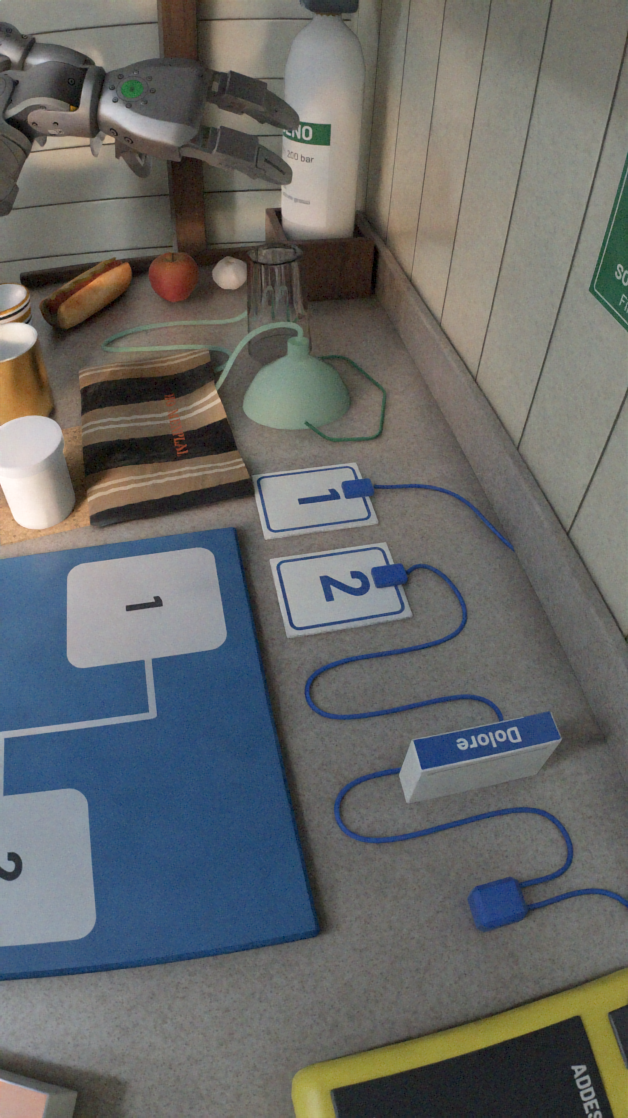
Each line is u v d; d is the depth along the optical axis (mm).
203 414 750
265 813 463
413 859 457
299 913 417
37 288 958
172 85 487
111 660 539
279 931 409
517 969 405
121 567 602
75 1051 357
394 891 441
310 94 745
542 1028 319
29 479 593
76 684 522
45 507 624
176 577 598
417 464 726
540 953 411
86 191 1052
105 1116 332
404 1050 317
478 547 653
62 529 643
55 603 573
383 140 868
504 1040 316
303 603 597
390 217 896
